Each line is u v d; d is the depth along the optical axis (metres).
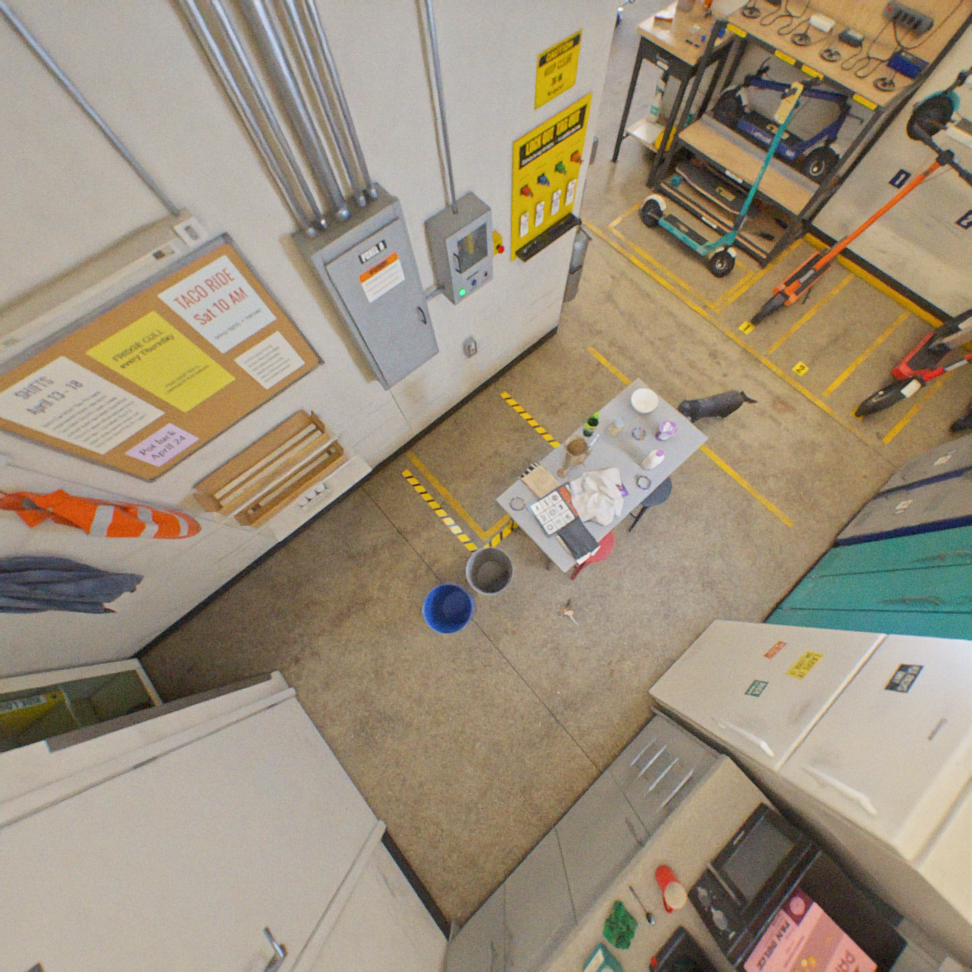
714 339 3.125
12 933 0.905
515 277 2.225
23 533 1.366
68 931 0.977
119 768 1.321
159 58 0.812
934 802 0.891
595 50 1.497
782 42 2.452
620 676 2.432
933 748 0.966
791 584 2.577
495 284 2.147
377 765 2.312
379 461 2.733
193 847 1.346
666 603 2.553
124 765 1.339
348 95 1.076
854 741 1.133
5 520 1.291
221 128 0.953
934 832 0.887
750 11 2.528
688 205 3.443
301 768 2.028
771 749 1.331
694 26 2.812
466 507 2.756
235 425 1.648
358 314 1.486
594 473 2.028
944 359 3.046
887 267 3.138
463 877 2.154
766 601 2.548
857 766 1.069
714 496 2.755
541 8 1.252
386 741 2.347
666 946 1.336
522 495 2.004
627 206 3.541
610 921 1.365
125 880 1.137
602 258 3.374
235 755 1.753
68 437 1.224
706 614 2.530
